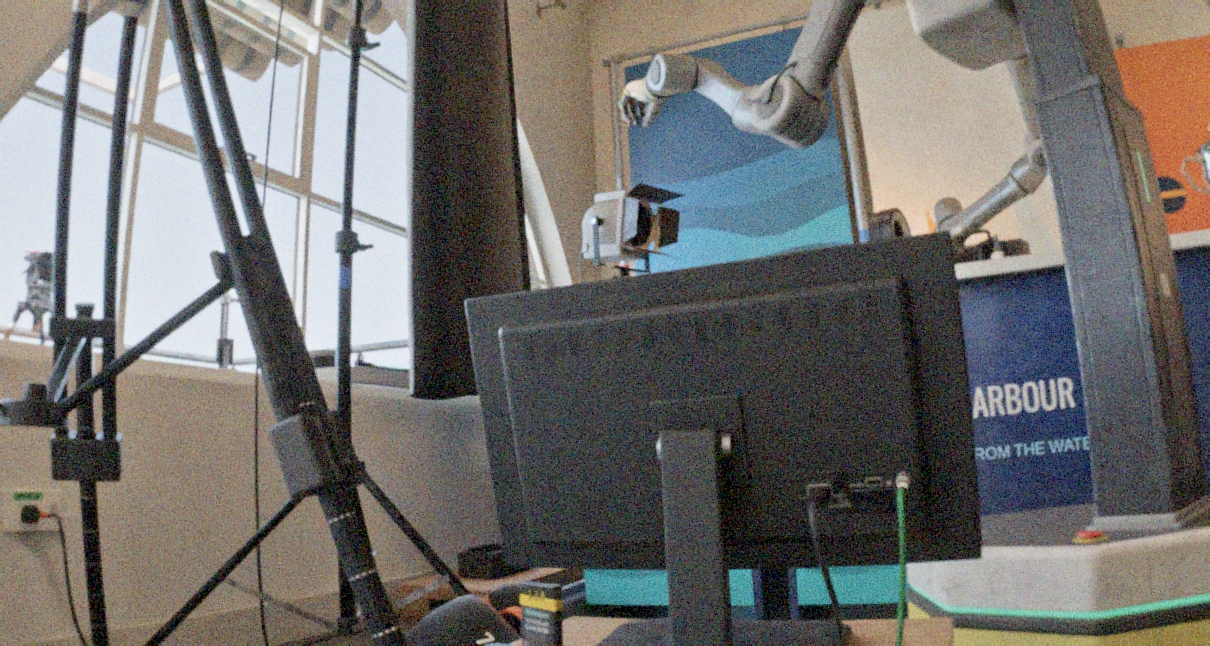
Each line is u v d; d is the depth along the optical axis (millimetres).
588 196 3678
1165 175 2629
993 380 1536
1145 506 923
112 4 1573
